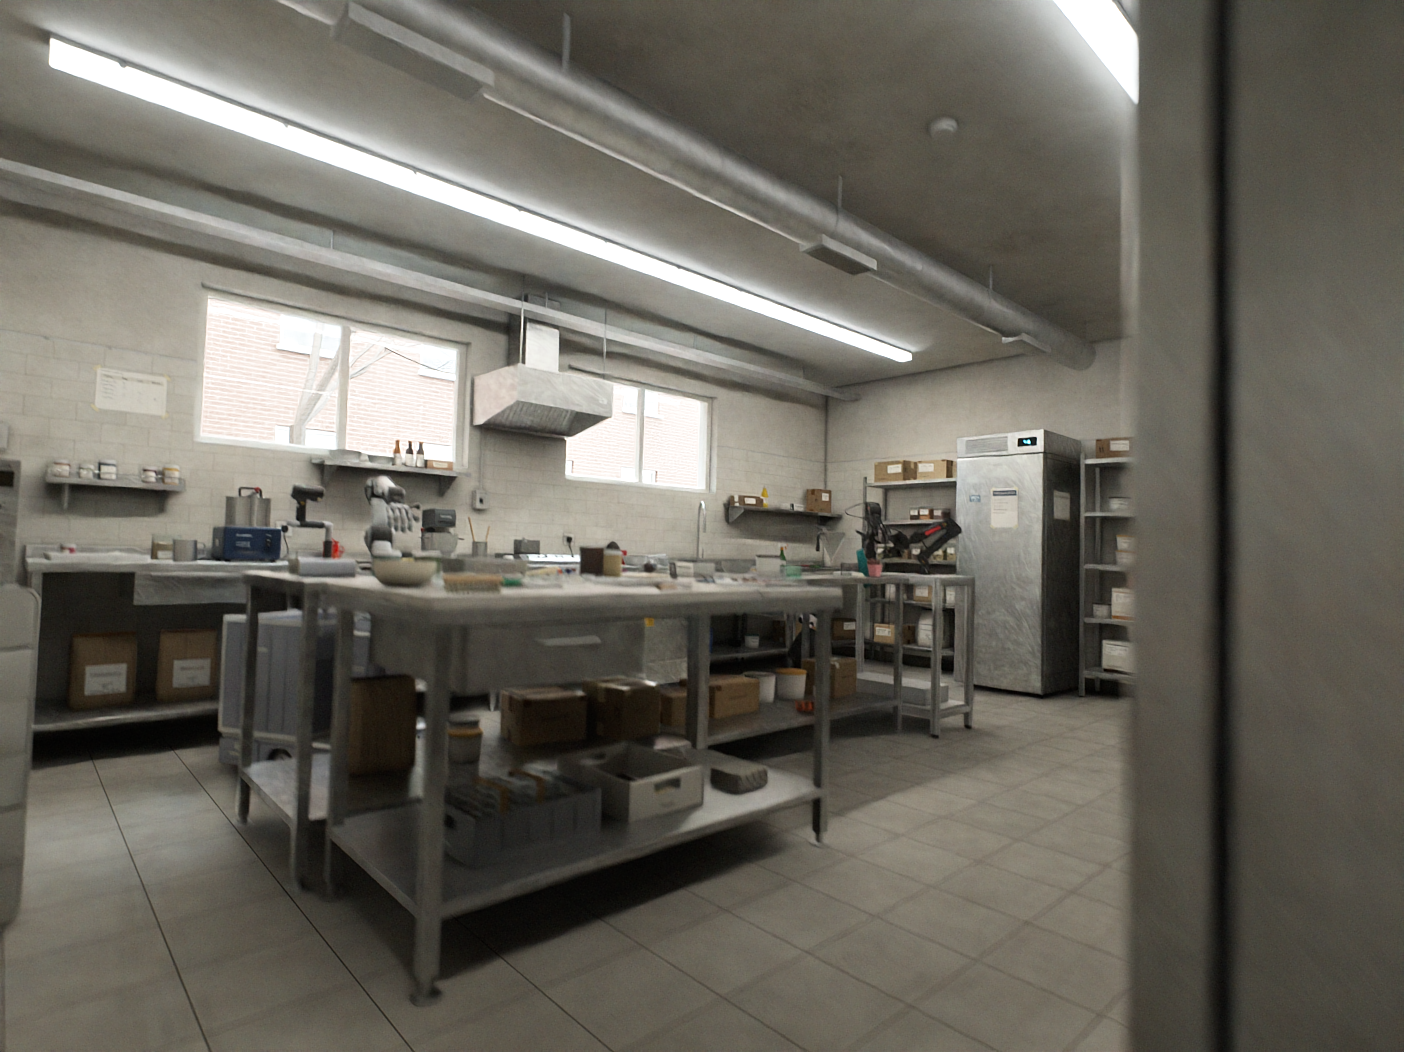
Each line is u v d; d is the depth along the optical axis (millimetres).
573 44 2675
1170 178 472
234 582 3708
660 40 2642
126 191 3904
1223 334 463
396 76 2885
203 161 3573
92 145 3454
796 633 6941
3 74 2938
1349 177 406
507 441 5482
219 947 1877
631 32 2605
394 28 2178
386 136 3311
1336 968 395
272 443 4523
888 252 3839
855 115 3059
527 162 3502
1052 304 5239
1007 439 5803
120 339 3967
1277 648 420
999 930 2069
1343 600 400
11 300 3680
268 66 2845
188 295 4173
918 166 3444
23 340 3703
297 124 3229
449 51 2290
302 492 3582
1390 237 393
